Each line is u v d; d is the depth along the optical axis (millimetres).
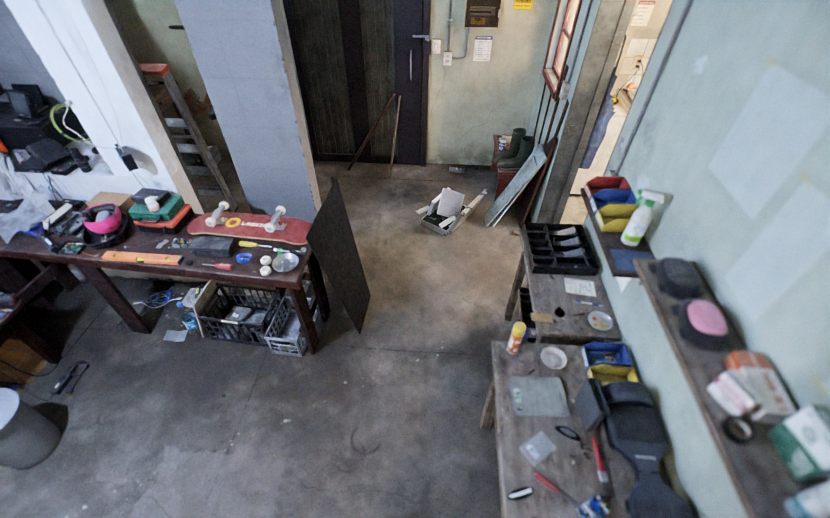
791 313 970
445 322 2865
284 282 2077
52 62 1970
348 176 4235
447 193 3521
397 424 2339
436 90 3847
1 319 2220
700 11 1387
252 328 2753
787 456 875
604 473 1408
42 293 3049
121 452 2231
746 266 1118
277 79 2500
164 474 2149
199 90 4046
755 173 1105
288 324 2845
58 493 2085
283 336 2762
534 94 3797
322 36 3557
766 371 986
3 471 2162
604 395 1497
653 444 1379
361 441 2270
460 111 3976
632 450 1368
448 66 3681
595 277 2071
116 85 2027
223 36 2346
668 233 1502
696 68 1391
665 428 1452
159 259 2151
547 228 2297
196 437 2289
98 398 2460
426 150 4312
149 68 2708
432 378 2550
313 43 3605
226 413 2390
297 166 2949
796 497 805
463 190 4044
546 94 3403
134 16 3600
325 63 3721
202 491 2090
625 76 3616
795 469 857
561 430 1504
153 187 2484
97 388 2508
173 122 3069
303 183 3055
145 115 2187
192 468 2170
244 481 2123
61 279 2997
